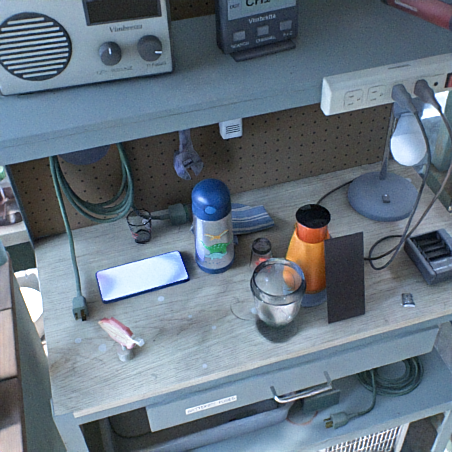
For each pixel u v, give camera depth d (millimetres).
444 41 1004
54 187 1228
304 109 1280
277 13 963
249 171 1347
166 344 1110
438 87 967
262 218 1311
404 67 942
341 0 1109
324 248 1070
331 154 1384
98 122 875
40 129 865
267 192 1380
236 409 1416
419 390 1441
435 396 1430
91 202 1279
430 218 1313
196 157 1228
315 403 1388
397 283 1194
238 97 914
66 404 1033
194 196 1109
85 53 886
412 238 1231
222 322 1140
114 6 849
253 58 979
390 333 1148
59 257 1260
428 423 1947
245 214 1324
